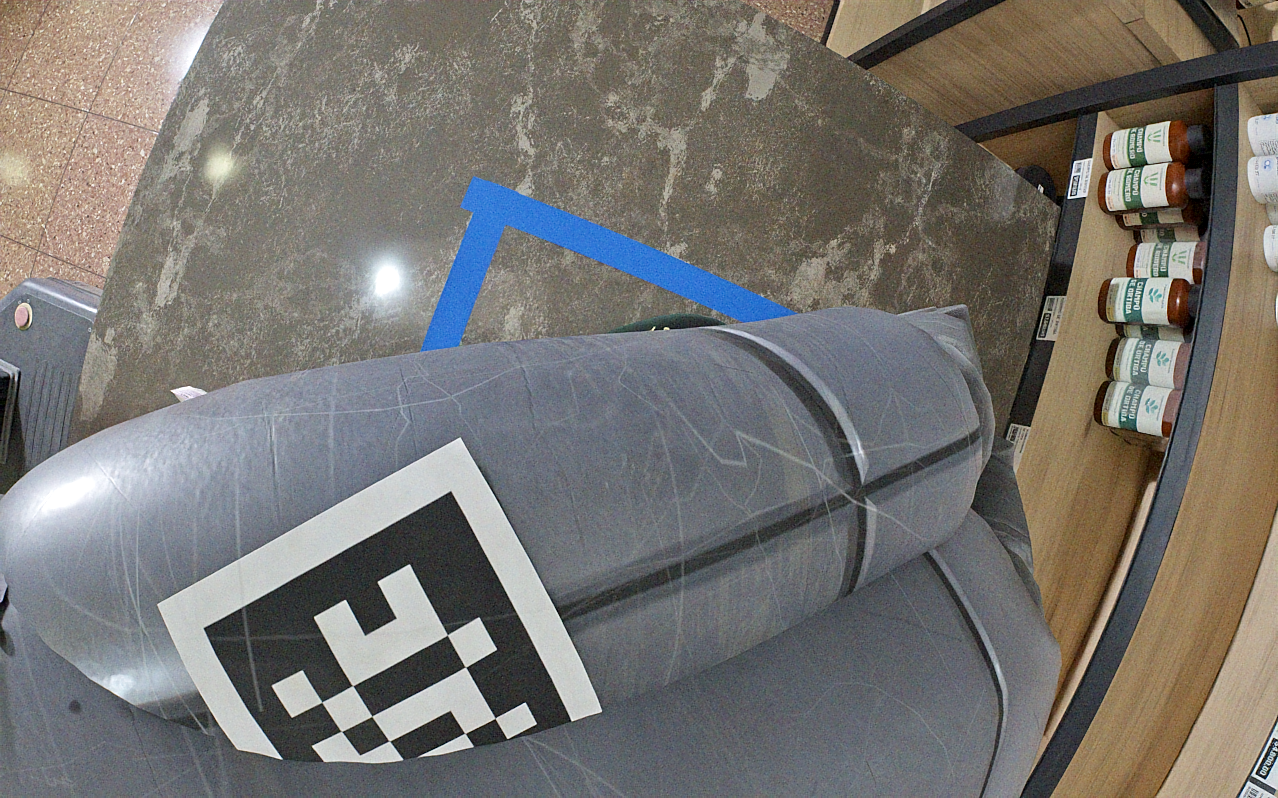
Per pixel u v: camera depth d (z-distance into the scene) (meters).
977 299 0.671
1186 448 0.539
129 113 1.056
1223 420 0.539
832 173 0.613
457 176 0.535
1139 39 0.653
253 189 0.493
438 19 0.510
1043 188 0.949
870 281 0.635
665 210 0.580
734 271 0.601
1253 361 0.551
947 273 0.657
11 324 0.842
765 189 0.599
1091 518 0.834
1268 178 0.491
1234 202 0.519
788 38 0.586
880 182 0.626
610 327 0.581
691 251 0.590
